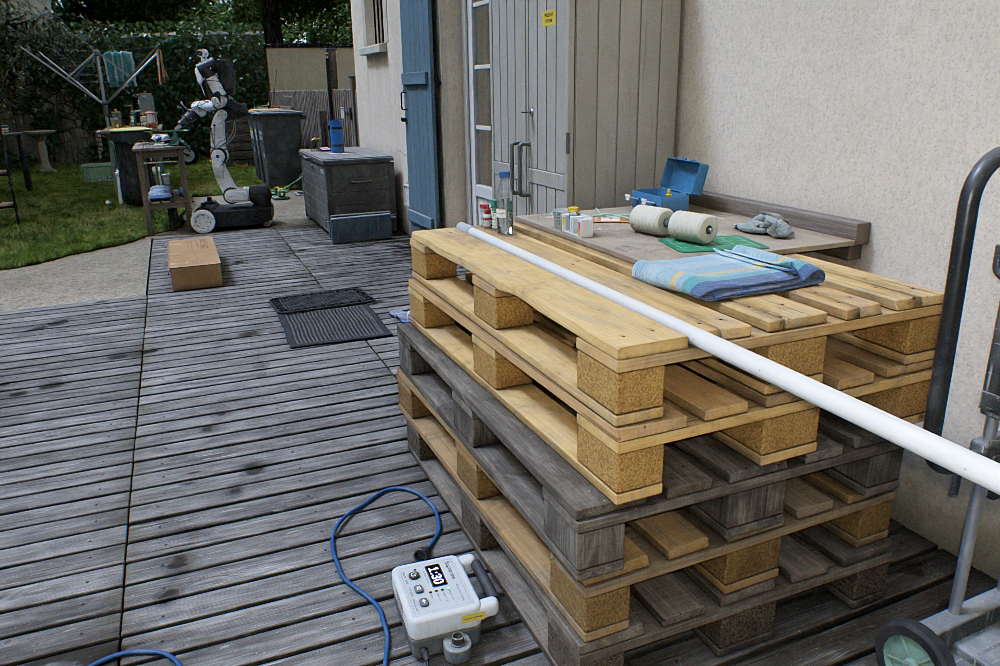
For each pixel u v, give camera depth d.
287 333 3.656
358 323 3.808
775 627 1.638
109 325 3.864
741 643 1.566
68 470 2.371
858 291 1.578
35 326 3.869
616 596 1.398
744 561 1.522
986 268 1.720
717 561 1.531
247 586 1.806
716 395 1.417
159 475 2.341
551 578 1.500
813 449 1.493
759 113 2.330
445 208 5.208
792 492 1.628
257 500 2.190
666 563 1.431
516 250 1.960
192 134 13.322
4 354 3.454
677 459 1.480
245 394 2.955
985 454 1.322
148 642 1.620
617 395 1.274
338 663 1.558
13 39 11.807
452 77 4.954
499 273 1.758
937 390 1.224
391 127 6.221
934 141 1.797
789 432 1.452
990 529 1.793
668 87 2.638
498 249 2.016
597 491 1.369
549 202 2.738
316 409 2.810
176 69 12.929
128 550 1.953
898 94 1.870
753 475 1.448
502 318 1.744
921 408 1.605
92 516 2.110
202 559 1.914
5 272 5.113
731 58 2.410
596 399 1.339
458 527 2.042
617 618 1.416
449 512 2.115
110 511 2.135
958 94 1.724
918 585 1.761
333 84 8.282
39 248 5.793
